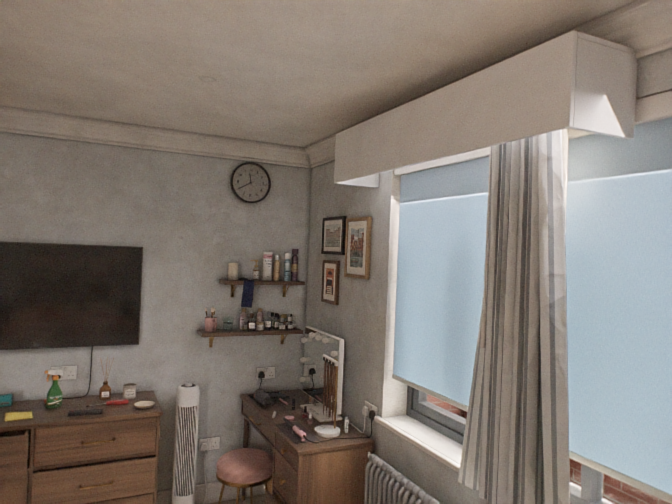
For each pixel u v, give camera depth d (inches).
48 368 128.90
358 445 114.71
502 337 73.83
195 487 144.54
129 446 118.78
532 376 68.94
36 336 125.73
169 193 140.48
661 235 62.86
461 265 95.83
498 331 73.86
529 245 69.13
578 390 72.46
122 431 118.07
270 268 148.39
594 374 70.31
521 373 70.65
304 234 157.73
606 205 69.59
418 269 108.16
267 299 153.02
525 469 68.86
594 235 71.05
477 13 64.92
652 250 63.78
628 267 66.48
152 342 139.31
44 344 126.49
